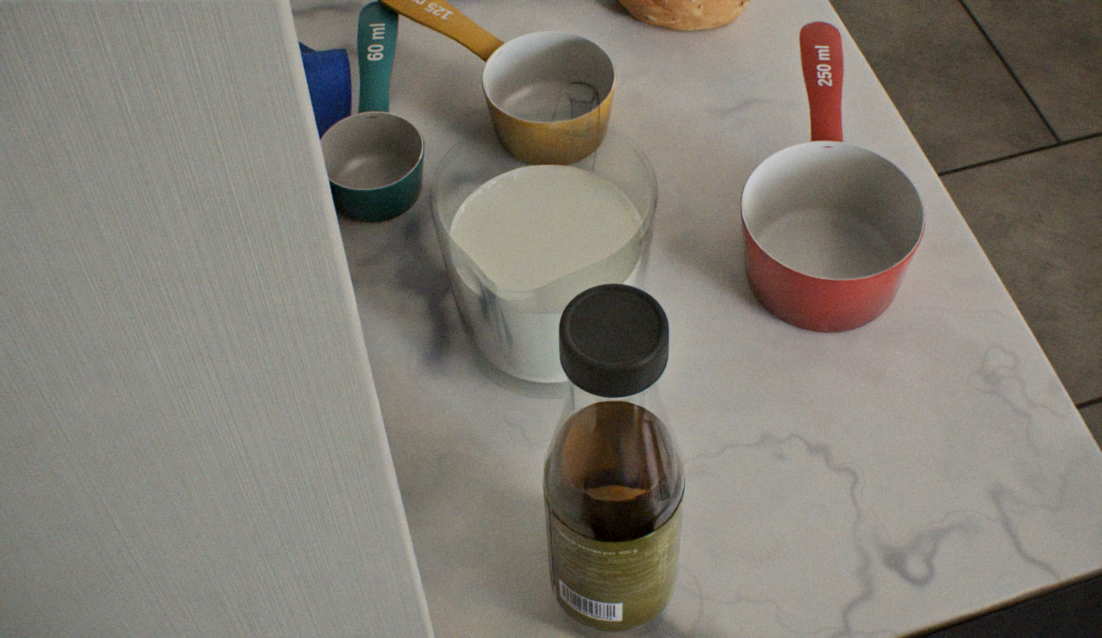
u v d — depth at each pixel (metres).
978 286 0.763
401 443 0.716
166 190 0.327
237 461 0.416
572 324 0.507
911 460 0.701
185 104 0.309
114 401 0.379
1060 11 2.226
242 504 0.433
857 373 0.732
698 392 0.729
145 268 0.344
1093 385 1.806
